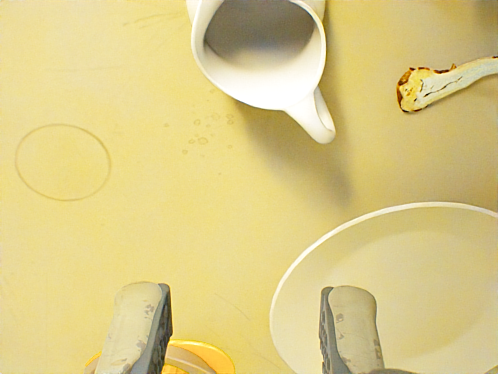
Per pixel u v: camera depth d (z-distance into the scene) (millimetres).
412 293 590
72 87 479
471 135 517
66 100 484
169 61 473
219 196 535
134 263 567
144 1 449
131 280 576
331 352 185
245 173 525
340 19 463
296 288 567
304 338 603
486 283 589
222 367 634
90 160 512
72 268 566
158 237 554
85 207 534
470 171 535
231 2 443
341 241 543
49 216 537
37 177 517
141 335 189
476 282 587
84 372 622
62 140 501
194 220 546
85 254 559
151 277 576
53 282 573
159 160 515
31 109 486
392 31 469
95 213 538
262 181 530
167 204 537
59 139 501
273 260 573
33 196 526
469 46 478
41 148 504
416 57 480
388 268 573
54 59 467
